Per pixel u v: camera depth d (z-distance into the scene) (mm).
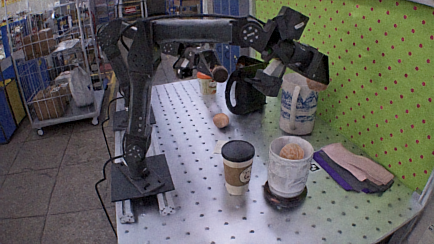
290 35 555
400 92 724
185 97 1438
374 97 841
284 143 747
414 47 631
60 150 2283
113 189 740
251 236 641
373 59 809
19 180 1863
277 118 1193
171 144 1035
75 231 1457
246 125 1146
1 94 2381
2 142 2397
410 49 647
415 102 671
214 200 778
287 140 743
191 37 570
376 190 734
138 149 706
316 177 827
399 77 716
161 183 751
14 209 1558
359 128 944
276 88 616
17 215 1510
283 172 666
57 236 1402
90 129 2630
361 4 791
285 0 1239
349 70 939
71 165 2078
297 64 624
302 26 550
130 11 8790
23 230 1397
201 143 1035
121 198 708
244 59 1300
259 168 886
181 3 5544
